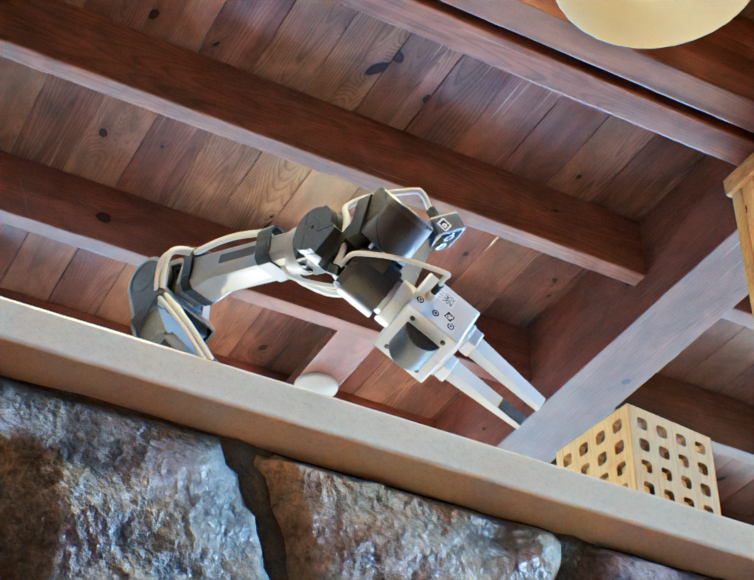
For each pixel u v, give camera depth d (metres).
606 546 1.508
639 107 3.272
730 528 1.532
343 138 3.609
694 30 2.672
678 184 3.863
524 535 1.444
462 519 1.413
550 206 3.840
